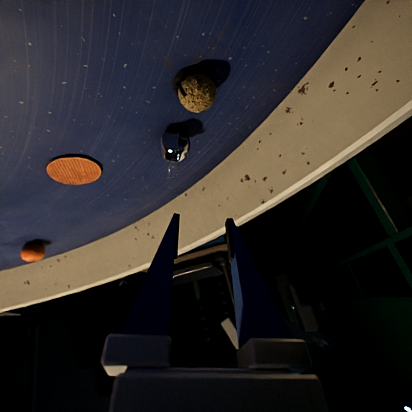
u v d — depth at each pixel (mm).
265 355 110
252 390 85
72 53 257
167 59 287
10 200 466
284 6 263
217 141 448
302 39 303
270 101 387
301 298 3230
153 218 669
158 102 339
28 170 403
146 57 279
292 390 87
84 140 371
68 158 392
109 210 596
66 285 780
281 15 271
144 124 370
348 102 323
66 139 361
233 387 85
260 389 85
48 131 341
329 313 2516
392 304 1184
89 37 247
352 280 1609
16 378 6197
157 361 102
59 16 226
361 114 315
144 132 385
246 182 483
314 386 89
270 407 82
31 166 396
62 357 7138
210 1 243
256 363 107
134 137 390
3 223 537
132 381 81
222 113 386
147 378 83
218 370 104
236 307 140
